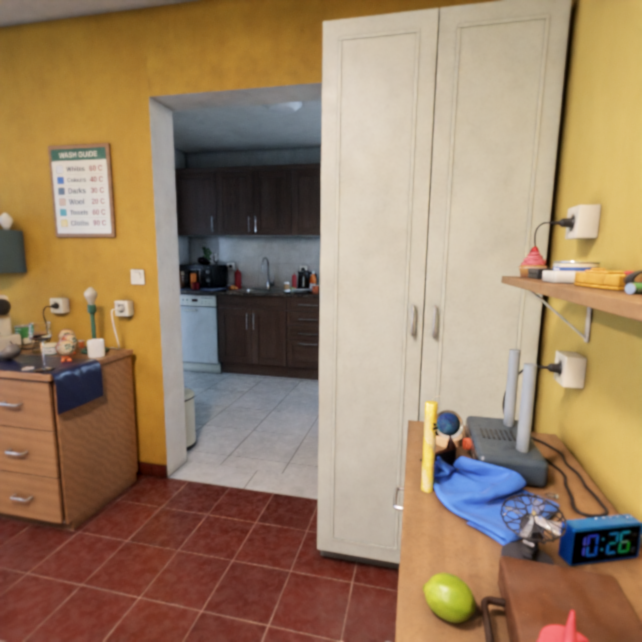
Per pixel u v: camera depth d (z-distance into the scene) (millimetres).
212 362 4399
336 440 1579
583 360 1033
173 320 2333
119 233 2187
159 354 2243
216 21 1909
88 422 1946
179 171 4409
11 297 2408
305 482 2315
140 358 2274
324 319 1518
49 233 2284
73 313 2328
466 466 926
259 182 4249
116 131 2103
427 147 1353
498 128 1299
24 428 1810
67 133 2167
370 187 1412
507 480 845
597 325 983
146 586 1574
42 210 2272
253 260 4732
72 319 2335
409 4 1722
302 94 1983
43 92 2162
